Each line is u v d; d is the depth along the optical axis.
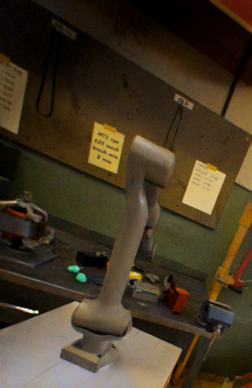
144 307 0.825
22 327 0.512
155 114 1.148
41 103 1.063
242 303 1.665
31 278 0.694
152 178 0.390
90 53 1.026
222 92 1.171
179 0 0.874
